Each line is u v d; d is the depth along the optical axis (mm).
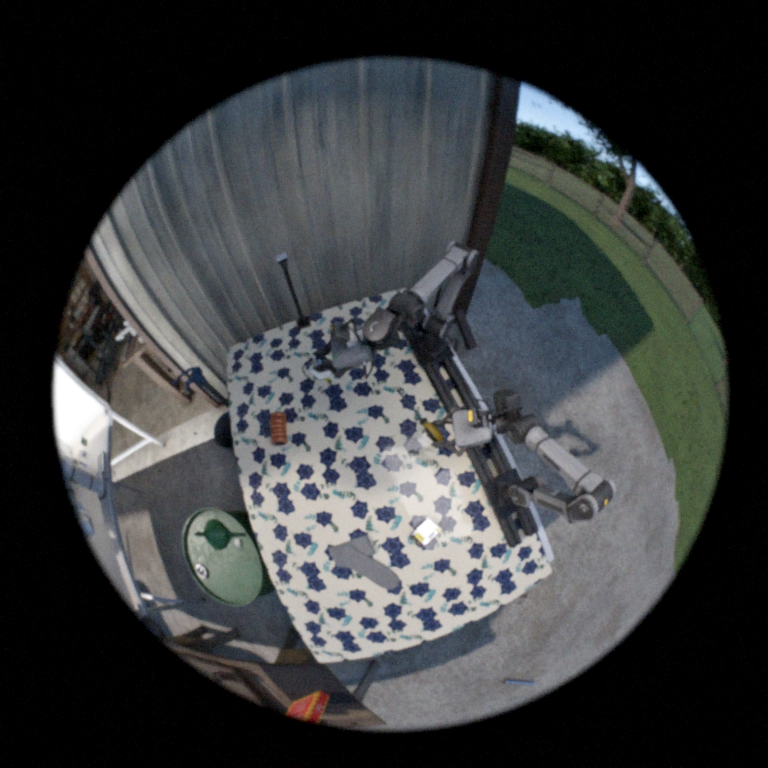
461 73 275
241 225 796
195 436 1681
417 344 996
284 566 662
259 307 1270
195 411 1780
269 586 781
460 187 1033
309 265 1195
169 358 1159
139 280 641
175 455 1589
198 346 1240
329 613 591
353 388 960
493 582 642
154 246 585
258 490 778
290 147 570
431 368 956
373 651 518
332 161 721
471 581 651
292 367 1000
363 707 361
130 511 1244
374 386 965
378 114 539
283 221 900
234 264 960
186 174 407
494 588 631
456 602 616
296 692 377
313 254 1127
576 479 394
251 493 771
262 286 1145
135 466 1476
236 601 643
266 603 1150
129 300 677
